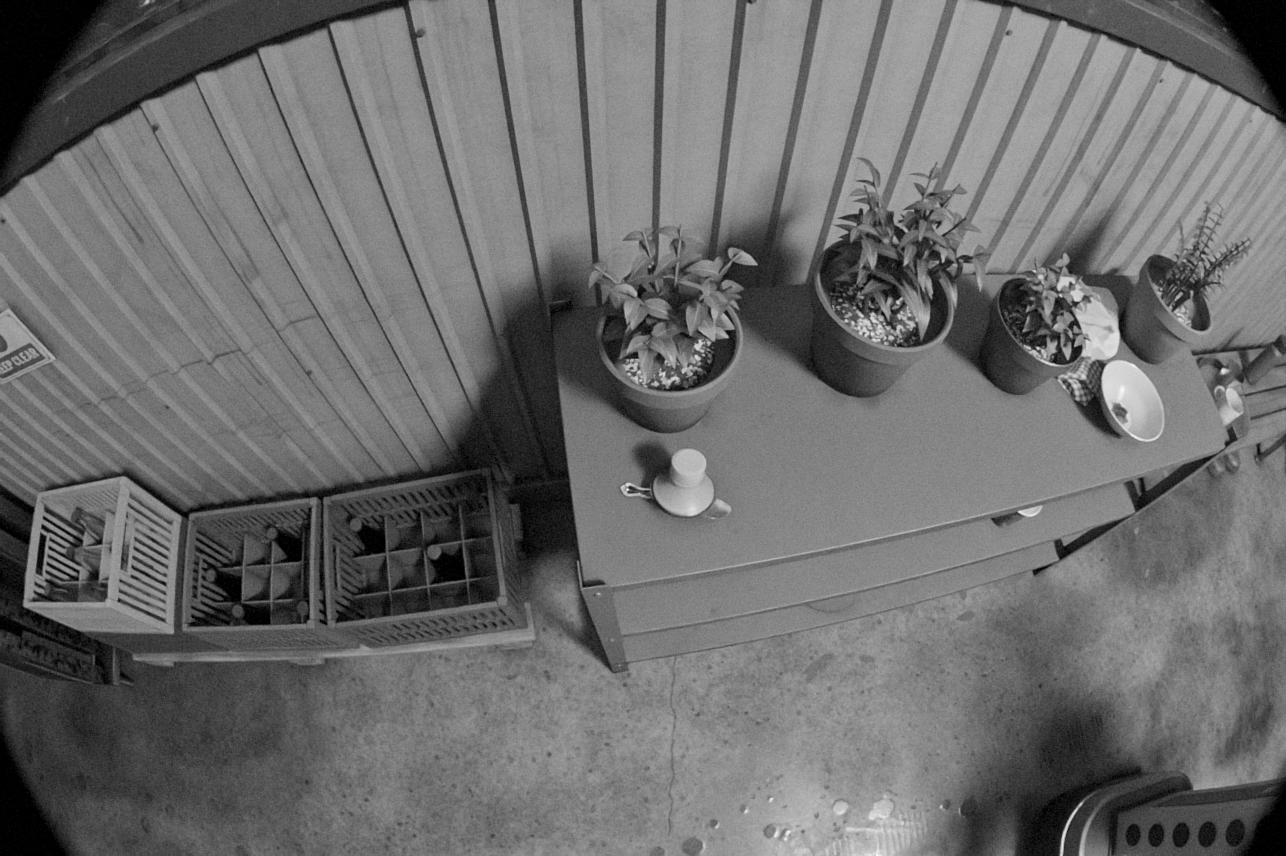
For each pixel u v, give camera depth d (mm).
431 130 683
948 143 813
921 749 1427
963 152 816
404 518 1488
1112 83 674
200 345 894
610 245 933
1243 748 1305
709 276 695
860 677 1515
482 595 1481
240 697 1428
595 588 750
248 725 1396
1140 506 1182
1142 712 1420
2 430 881
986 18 601
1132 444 866
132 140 520
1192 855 742
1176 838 818
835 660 1536
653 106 718
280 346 971
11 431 882
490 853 1306
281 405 1123
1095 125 755
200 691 1420
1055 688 1478
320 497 1508
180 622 1185
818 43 638
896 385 898
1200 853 719
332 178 704
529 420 1336
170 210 645
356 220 780
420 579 1492
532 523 1682
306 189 706
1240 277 1186
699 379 777
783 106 739
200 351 902
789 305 954
